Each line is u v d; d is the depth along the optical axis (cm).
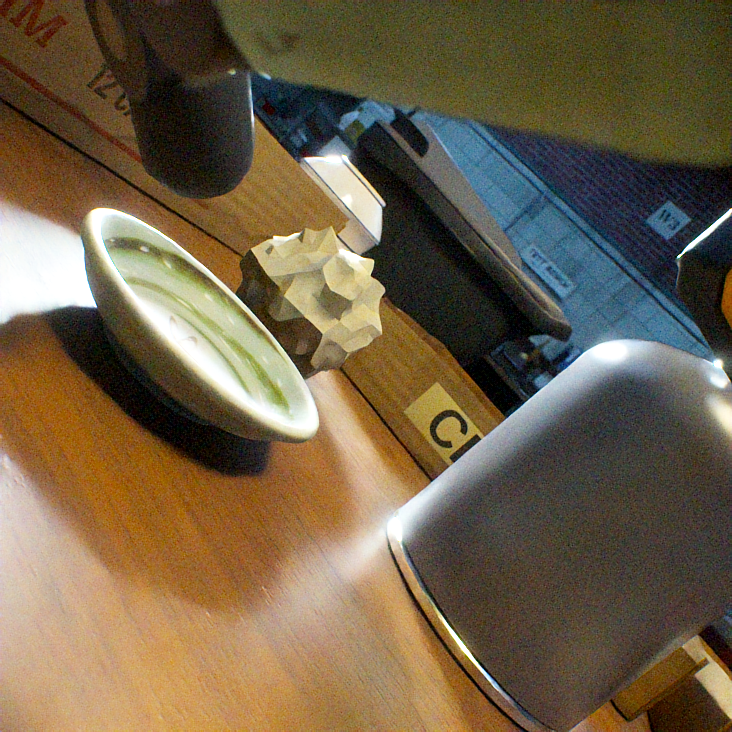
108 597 11.7
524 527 23.3
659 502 22.0
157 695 11.0
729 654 244.4
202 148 12.7
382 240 196.8
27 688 9.2
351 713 15.4
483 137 742.1
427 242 195.3
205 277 24.7
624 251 671.2
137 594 12.4
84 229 17.8
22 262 18.6
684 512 21.8
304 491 23.4
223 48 5.8
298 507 21.8
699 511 21.7
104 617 11.3
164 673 11.5
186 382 16.9
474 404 42.9
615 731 34.5
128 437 16.3
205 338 23.7
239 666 13.3
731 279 14.0
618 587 22.2
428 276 196.6
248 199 42.5
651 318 653.8
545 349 682.4
